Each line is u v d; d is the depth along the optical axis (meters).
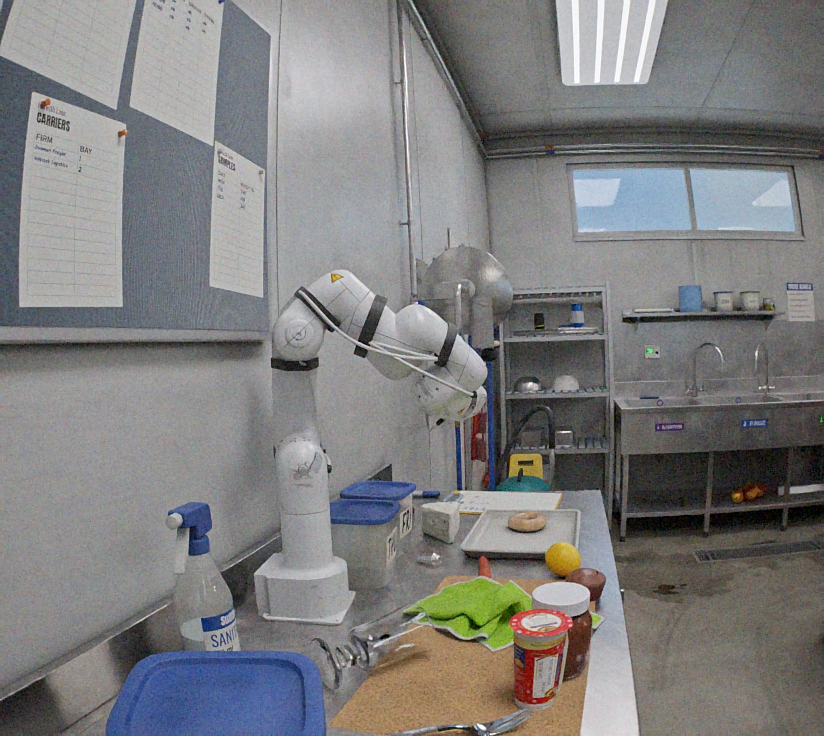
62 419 0.595
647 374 4.126
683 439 3.417
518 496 1.569
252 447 1.021
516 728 0.539
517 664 0.581
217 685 0.345
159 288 0.744
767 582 2.527
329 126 1.388
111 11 0.590
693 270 3.980
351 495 1.146
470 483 2.744
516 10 2.472
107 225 0.637
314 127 1.299
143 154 0.696
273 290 1.113
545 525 1.290
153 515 0.746
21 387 0.535
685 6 2.201
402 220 2.022
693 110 3.531
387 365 0.903
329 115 1.388
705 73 2.912
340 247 1.454
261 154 1.013
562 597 0.648
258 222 1.006
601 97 3.508
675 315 3.828
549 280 4.318
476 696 0.616
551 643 0.560
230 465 0.948
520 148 4.209
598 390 3.779
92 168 0.603
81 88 0.566
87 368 0.639
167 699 0.322
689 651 2.044
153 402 0.763
